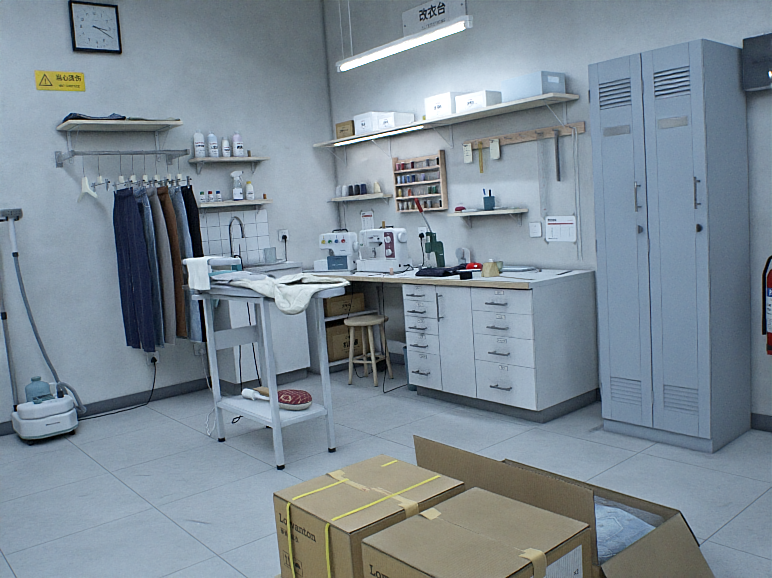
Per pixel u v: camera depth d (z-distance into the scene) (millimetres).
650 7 3389
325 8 5430
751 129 3100
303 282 3199
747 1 3030
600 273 3317
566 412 3749
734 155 3024
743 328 3157
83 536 2646
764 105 3041
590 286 3836
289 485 3037
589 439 3327
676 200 2971
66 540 2618
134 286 4230
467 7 4307
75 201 4323
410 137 4872
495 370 3754
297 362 4939
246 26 5034
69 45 4250
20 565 2430
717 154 2915
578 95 3775
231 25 4957
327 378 3387
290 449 3515
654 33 3393
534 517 1757
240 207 5073
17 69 4064
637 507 2148
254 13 5071
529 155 4096
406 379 4801
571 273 3781
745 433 3220
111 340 4508
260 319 3835
